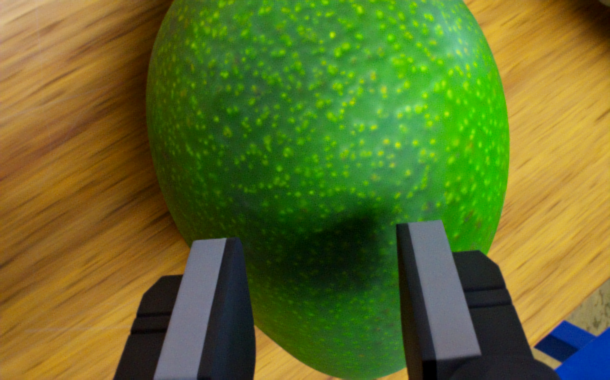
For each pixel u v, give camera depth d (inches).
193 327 3.92
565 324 35.76
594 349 15.90
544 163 10.20
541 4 9.38
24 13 6.12
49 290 6.87
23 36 6.16
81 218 6.87
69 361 7.17
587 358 15.71
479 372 3.30
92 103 6.65
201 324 3.93
